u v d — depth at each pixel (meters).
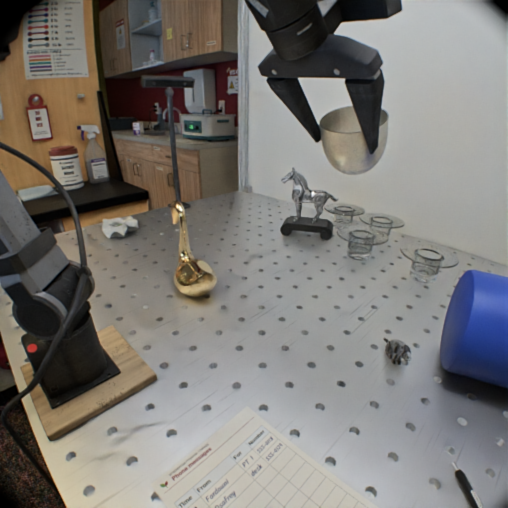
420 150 0.807
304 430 0.348
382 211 0.946
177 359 0.444
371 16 0.244
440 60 0.692
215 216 1.021
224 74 2.291
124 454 0.311
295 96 0.335
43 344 0.328
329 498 0.278
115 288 0.610
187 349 0.463
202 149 1.982
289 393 0.396
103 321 0.515
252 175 1.290
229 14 1.745
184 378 0.413
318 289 0.626
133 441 0.326
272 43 0.255
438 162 0.785
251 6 0.224
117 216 1.248
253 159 1.255
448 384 0.407
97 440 0.323
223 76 2.306
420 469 0.302
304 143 1.060
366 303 0.585
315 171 1.068
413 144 0.815
